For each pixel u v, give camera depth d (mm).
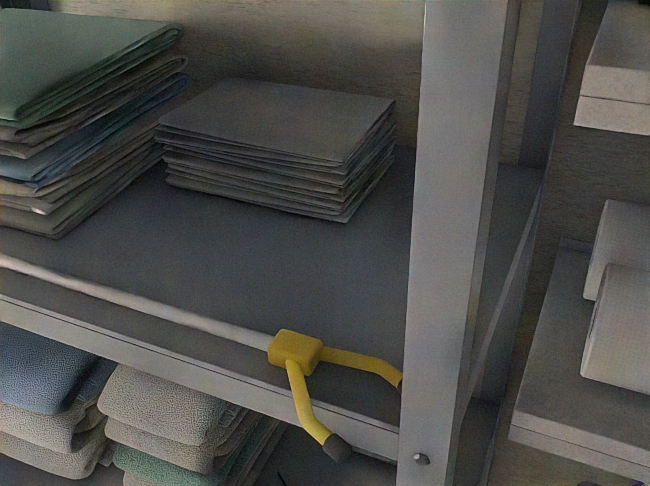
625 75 424
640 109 431
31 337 905
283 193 714
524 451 1079
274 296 607
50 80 665
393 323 572
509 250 657
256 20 858
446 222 361
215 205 745
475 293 404
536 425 623
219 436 819
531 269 885
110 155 749
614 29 490
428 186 354
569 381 653
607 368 598
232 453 860
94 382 886
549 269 873
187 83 859
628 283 597
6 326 925
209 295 611
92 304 604
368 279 624
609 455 606
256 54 886
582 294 763
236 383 535
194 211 735
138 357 577
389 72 818
